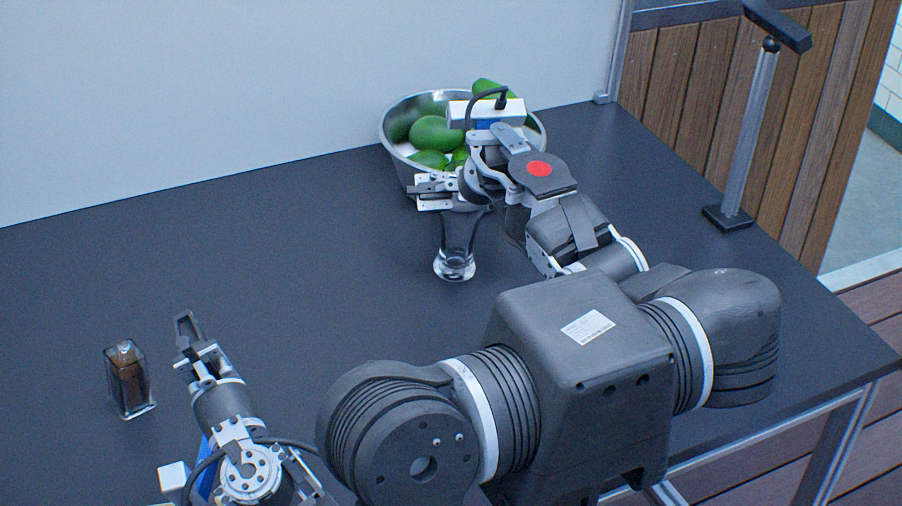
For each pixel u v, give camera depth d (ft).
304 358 4.666
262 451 3.259
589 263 3.784
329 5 5.356
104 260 5.044
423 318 4.928
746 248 5.537
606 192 5.814
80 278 4.930
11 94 4.799
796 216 8.594
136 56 5.012
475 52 5.949
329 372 4.615
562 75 6.337
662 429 2.948
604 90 6.539
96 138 5.154
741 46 7.169
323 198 5.563
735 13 6.989
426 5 5.624
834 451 5.297
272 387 4.517
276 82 5.469
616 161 6.056
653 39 6.758
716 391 3.092
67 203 5.276
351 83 5.688
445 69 5.921
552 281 2.956
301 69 5.495
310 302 4.946
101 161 5.239
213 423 3.349
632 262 3.781
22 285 4.854
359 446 2.622
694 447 4.459
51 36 4.738
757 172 8.023
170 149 5.394
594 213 3.914
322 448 2.767
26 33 4.668
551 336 2.786
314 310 4.907
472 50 5.931
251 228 5.325
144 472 4.097
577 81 6.418
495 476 2.801
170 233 5.243
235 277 5.034
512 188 4.015
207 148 5.497
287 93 5.538
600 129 6.303
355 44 5.561
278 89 5.498
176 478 3.203
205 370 3.366
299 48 5.418
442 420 2.644
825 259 10.133
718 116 7.464
